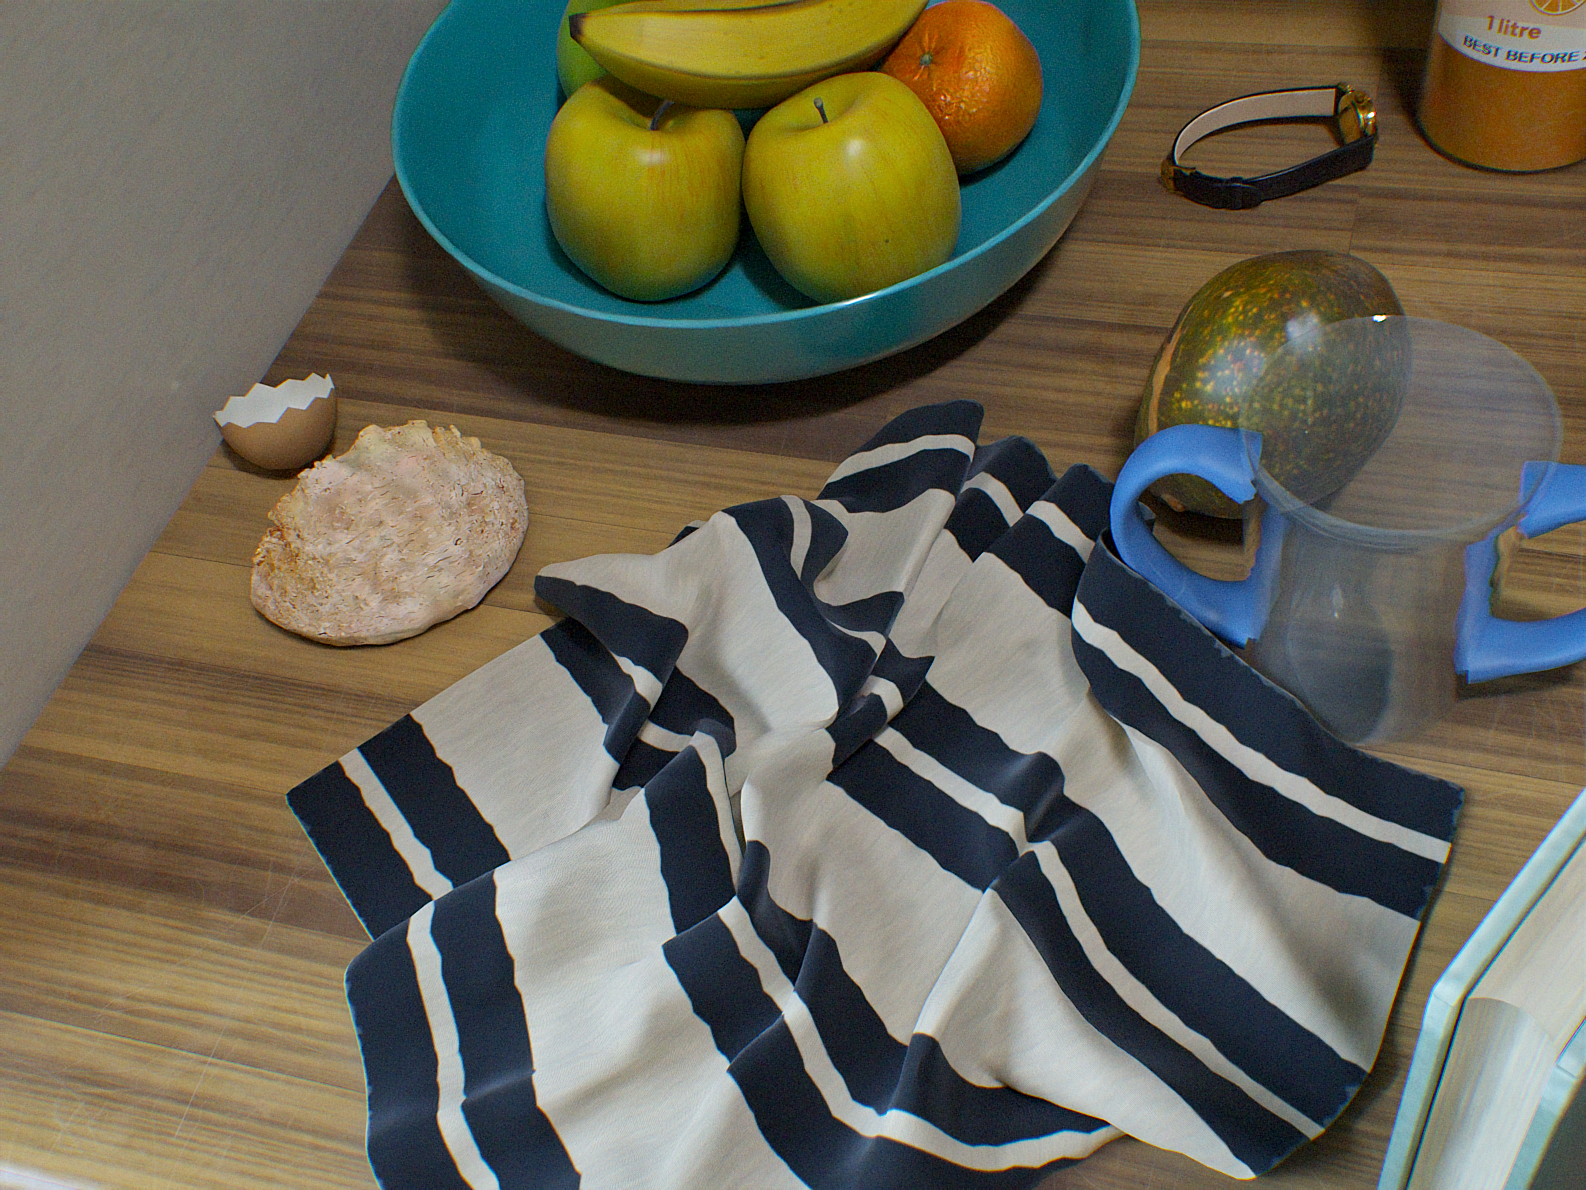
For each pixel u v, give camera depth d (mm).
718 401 641
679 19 608
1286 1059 457
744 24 614
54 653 597
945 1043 453
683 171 618
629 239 629
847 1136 457
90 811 564
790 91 634
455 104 686
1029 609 559
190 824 555
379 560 575
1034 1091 453
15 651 580
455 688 573
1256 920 467
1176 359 525
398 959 494
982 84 639
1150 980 476
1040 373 627
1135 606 517
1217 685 518
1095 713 519
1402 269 634
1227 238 656
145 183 608
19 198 555
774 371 584
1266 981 462
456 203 664
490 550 587
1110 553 516
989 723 535
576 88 676
